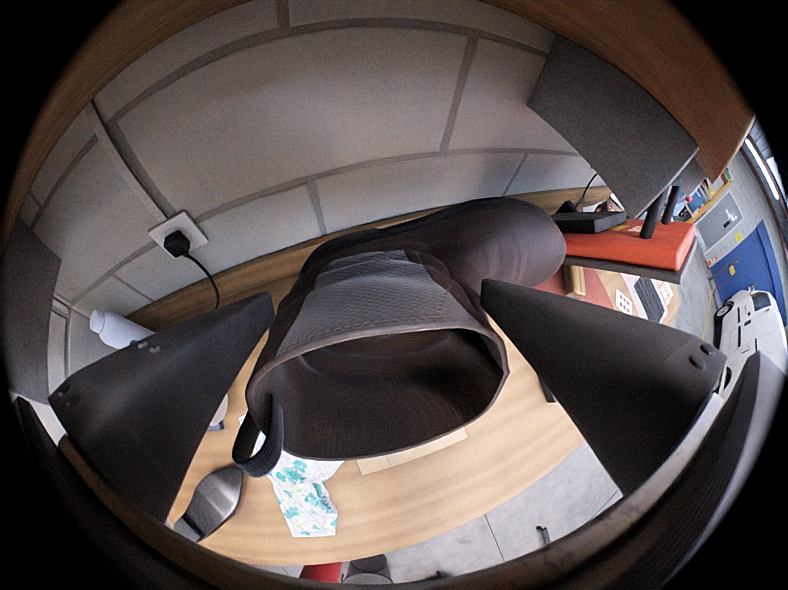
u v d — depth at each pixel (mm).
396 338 180
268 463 67
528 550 800
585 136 233
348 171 352
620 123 168
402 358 158
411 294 94
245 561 218
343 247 209
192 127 171
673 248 154
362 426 116
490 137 369
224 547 224
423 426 111
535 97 277
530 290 75
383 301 89
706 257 2578
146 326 400
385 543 301
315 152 294
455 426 104
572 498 966
